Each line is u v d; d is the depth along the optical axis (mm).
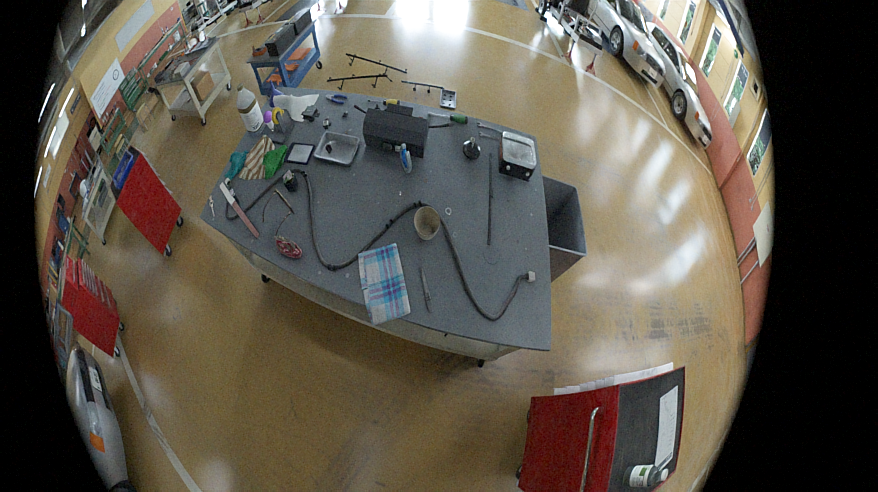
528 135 1166
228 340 1286
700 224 1527
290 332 1369
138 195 1096
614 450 337
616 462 314
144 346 1049
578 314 1354
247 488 786
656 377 404
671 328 1055
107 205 1577
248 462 889
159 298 1328
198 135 2424
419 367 1289
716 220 1474
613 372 1081
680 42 3156
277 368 1244
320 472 950
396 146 1047
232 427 986
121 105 3682
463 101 2467
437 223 867
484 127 1182
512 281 797
